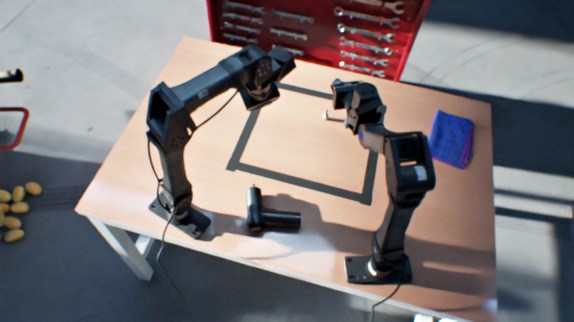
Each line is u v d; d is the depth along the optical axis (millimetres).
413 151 857
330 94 1473
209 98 860
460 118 1415
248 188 1185
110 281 1752
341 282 1082
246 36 1901
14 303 1678
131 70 2493
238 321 1681
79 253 1817
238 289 1757
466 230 1183
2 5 2825
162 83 829
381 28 1697
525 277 1835
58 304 1686
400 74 1766
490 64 2662
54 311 1669
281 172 1273
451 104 1471
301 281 1788
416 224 1188
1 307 1666
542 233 1966
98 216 1162
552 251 1913
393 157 811
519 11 3027
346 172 1283
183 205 1075
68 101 2330
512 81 2578
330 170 1285
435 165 1312
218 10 1841
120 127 2236
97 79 2439
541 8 3066
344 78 1524
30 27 2695
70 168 2072
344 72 1542
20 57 2526
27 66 2482
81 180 2034
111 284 1745
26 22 2724
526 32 2881
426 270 1109
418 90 1504
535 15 3008
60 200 1965
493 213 1219
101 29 2706
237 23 1864
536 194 2095
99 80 2435
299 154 1315
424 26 2861
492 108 2433
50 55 2545
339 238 1154
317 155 1316
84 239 1856
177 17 2806
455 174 1295
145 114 1386
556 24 2957
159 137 851
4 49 2564
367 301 1749
